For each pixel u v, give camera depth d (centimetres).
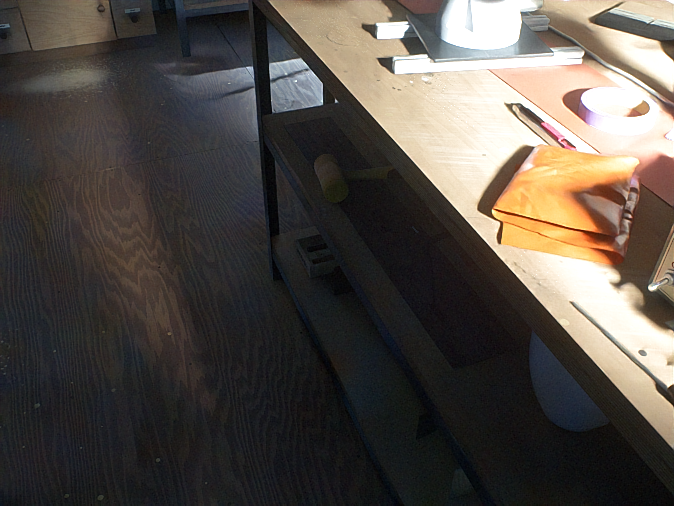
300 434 150.7
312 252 178.5
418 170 76.4
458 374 98.4
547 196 67.0
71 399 157.7
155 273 193.1
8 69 300.2
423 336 104.3
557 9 117.1
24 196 222.7
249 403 157.3
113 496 138.4
